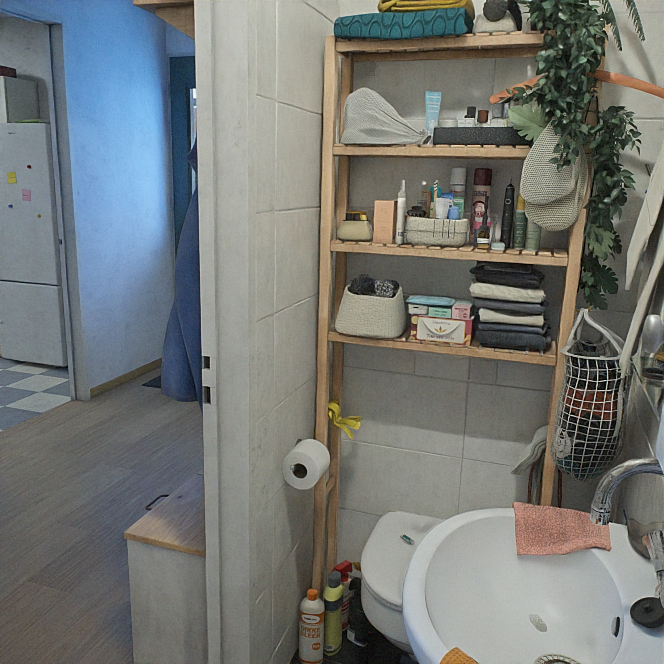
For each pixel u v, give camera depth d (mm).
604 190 1493
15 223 4632
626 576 980
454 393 1927
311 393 1907
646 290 1288
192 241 1546
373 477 2077
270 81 1418
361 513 2121
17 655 1976
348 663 1982
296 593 1965
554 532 1112
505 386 1875
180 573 1790
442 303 1705
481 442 1933
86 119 3937
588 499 1867
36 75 5051
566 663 983
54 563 2446
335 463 2057
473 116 1673
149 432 3716
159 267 4855
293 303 1691
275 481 1698
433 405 1957
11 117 4853
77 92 3840
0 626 2100
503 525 1155
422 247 1675
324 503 1958
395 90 1790
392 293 1747
